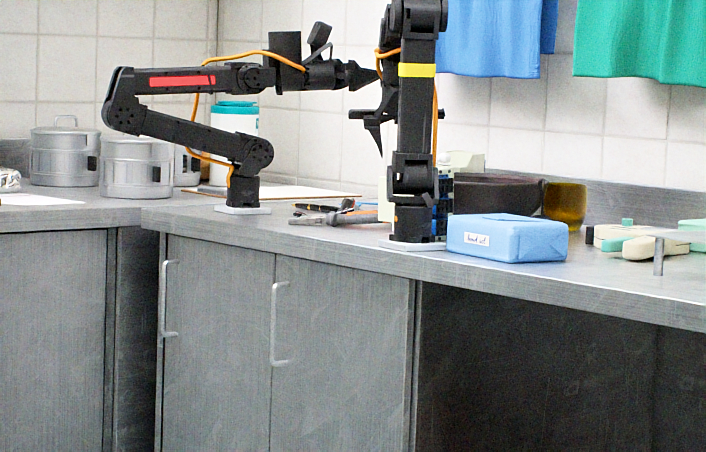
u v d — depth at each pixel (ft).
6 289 10.580
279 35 10.696
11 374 10.662
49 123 12.961
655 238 8.463
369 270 9.274
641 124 10.548
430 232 9.200
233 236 10.188
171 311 10.867
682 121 10.308
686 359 10.285
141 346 11.259
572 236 10.139
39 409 10.813
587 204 10.809
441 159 10.942
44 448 10.865
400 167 9.161
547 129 11.146
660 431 10.457
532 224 8.798
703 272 8.667
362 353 9.475
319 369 9.765
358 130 12.565
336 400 9.661
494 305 9.538
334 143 12.776
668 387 10.397
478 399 9.534
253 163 10.693
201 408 10.658
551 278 8.261
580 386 10.052
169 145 11.567
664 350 10.410
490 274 8.571
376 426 9.409
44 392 10.823
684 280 8.330
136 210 11.011
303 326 9.860
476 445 9.561
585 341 10.040
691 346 10.253
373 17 12.392
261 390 10.185
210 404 10.584
